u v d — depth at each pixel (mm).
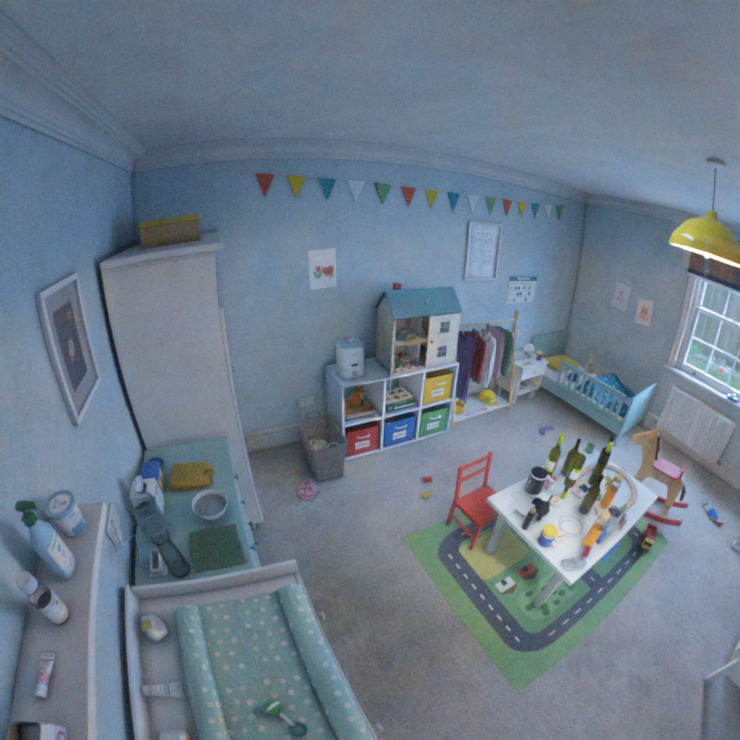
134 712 422
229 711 536
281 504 2377
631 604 1394
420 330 2822
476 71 776
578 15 351
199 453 1582
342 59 762
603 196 3097
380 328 2812
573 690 1006
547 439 3105
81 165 897
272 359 2675
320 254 2501
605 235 3331
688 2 182
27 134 475
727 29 184
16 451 484
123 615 716
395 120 1506
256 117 1356
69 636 322
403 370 2785
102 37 364
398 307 2585
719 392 2281
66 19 255
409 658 1351
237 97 1025
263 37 577
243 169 2018
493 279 3256
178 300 1403
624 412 2905
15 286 543
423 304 2671
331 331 2794
